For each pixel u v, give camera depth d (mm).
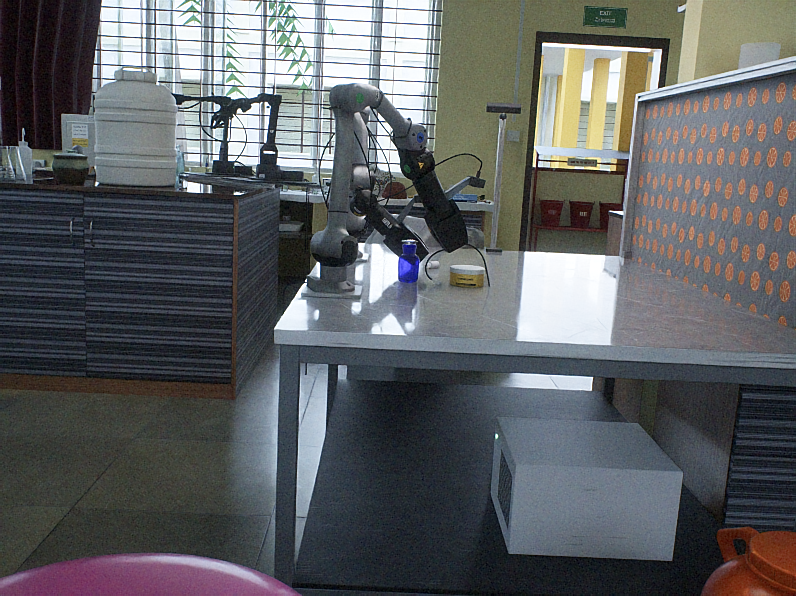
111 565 865
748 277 2012
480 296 1991
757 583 1378
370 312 1720
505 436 1922
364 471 2210
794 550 1407
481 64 6667
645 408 2941
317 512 1945
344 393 2911
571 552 1790
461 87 6700
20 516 2335
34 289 3406
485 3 6578
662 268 2634
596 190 8657
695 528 1967
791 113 1837
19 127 6577
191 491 2563
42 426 3065
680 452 2586
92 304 3421
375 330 1549
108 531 2273
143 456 2826
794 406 2184
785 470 2218
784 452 2208
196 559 894
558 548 1788
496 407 2841
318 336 1520
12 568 2054
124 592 811
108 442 2939
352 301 1835
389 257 2644
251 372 3919
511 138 6736
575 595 1635
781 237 1855
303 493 2592
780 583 1341
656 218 2717
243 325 3620
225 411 3348
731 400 2235
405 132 1983
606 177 8632
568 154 8284
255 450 2936
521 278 2330
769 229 1915
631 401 3105
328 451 2343
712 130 2282
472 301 1916
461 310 1796
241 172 4756
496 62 6665
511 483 1793
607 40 6636
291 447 1571
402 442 2448
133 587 822
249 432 3118
